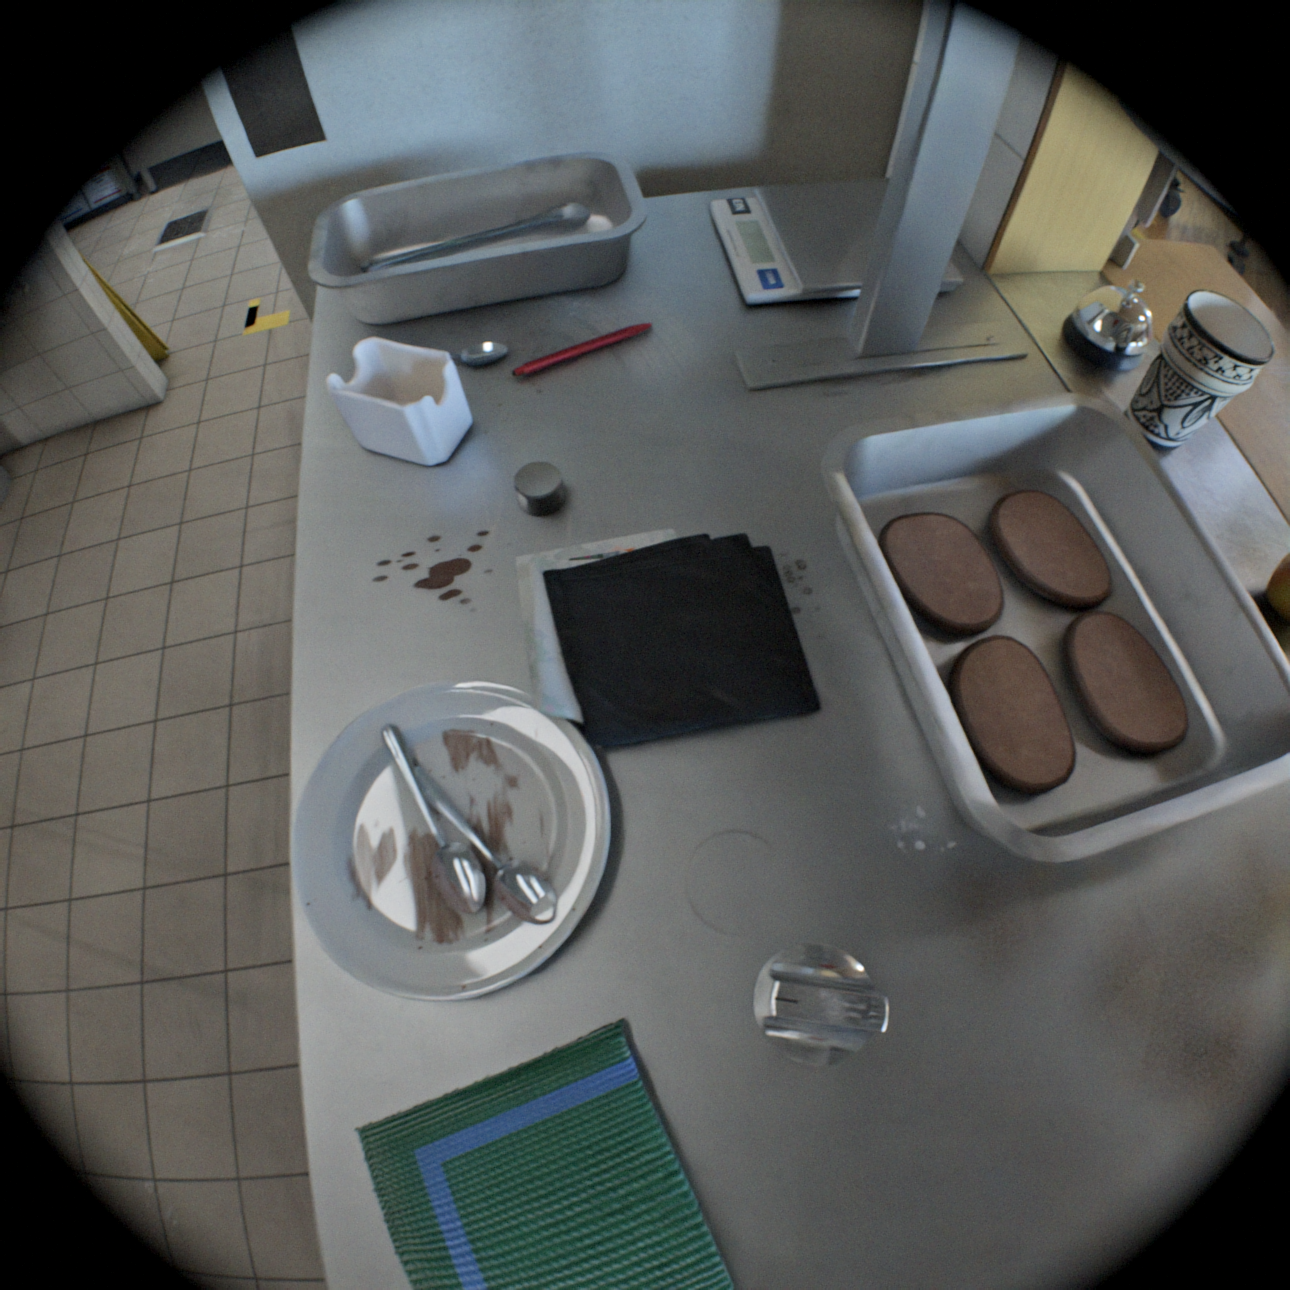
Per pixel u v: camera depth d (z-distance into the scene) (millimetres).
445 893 390
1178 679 448
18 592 1627
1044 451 511
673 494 523
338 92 621
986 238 622
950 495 517
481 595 489
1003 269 633
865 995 320
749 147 763
